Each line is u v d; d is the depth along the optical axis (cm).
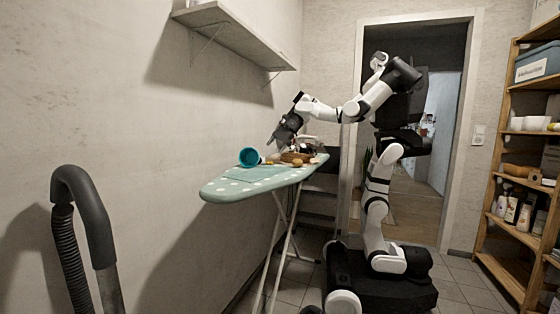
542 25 113.3
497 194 158.3
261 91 132.4
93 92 49.0
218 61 91.6
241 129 114.9
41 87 40.2
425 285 118.1
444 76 420.2
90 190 37.4
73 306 45.8
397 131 111.9
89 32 46.8
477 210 164.8
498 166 150.9
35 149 40.2
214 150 95.3
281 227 191.5
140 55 59.0
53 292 44.3
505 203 144.2
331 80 194.3
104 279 37.7
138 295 64.4
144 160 63.6
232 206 113.0
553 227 99.4
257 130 132.3
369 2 173.3
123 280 59.6
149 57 61.7
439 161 365.2
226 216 108.4
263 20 125.7
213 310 103.2
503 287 137.1
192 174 83.6
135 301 63.5
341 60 188.6
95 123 50.1
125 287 60.2
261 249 153.7
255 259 145.4
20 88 37.4
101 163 52.2
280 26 150.0
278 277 111.9
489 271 153.9
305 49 198.9
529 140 146.5
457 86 312.1
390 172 114.8
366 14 175.5
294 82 189.9
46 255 42.9
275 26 142.2
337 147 195.7
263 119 138.7
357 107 94.7
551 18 107.3
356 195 334.5
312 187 215.4
